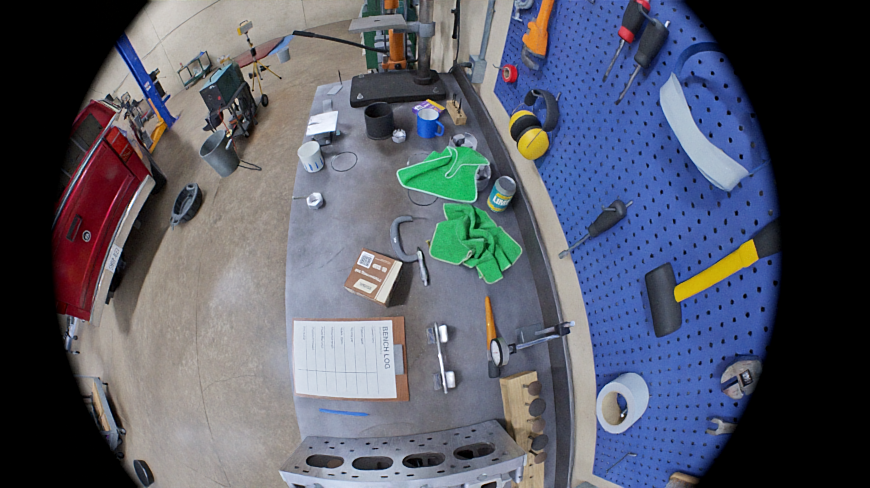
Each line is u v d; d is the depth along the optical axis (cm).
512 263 73.3
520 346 46.7
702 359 12.8
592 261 45.0
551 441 51.4
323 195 81.7
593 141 37.9
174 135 251.5
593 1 16.9
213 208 185.1
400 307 68.2
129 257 160.0
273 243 172.2
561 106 44.5
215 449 99.3
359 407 57.1
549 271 63.2
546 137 51.0
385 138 91.5
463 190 81.0
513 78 58.2
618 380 29.4
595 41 24.3
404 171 85.4
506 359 44.0
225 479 85.8
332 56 295.6
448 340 61.1
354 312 67.3
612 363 36.5
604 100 30.5
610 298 39.3
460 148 83.0
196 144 228.5
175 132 255.4
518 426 49.1
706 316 14.0
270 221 179.4
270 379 134.3
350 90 101.6
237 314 149.9
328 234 76.1
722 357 9.2
